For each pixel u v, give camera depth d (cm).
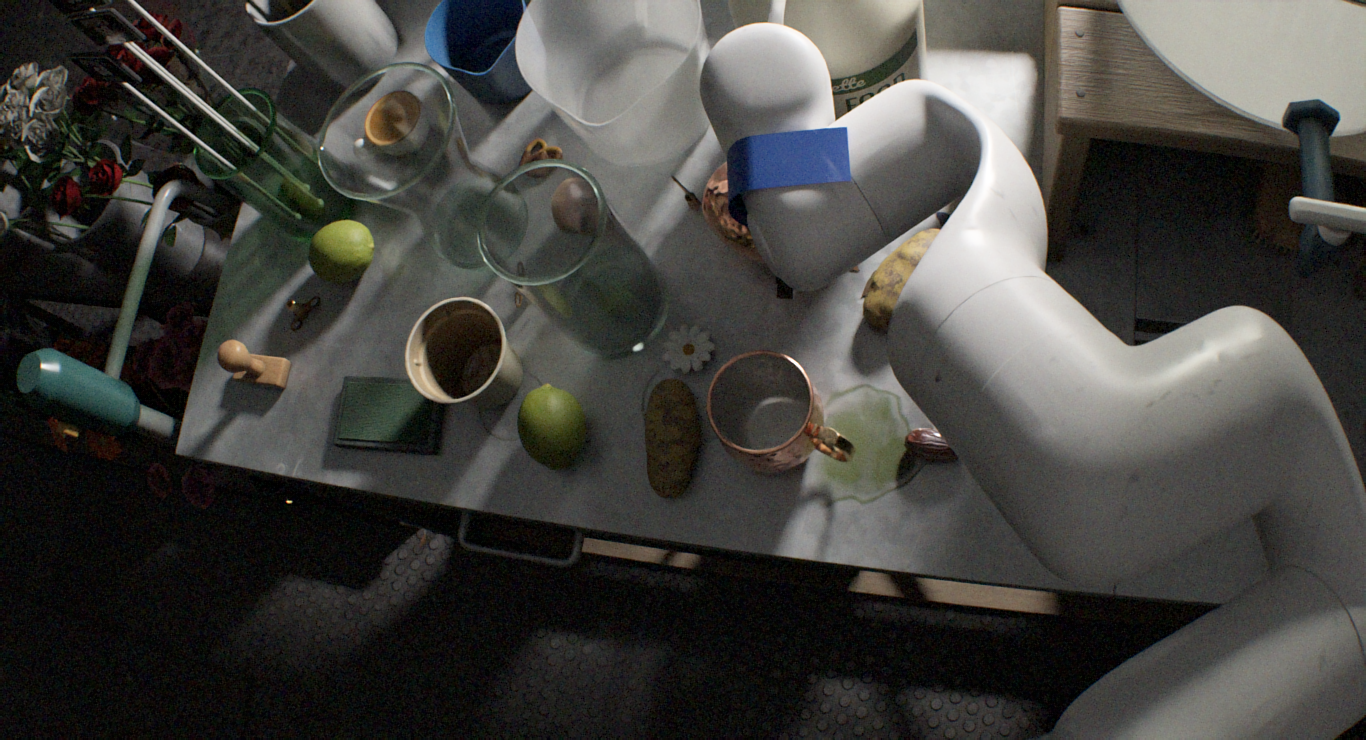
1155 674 36.2
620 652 174.2
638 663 173.0
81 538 208.3
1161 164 88.1
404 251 104.1
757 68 58.3
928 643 162.8
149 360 147.6
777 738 164.1
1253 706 33.7
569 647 176.5
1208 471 35.4
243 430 103.1
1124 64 64.4
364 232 101.1
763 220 57.8
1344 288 80.7
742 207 63.0
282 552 194.6
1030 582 81.4
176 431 108.7
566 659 176.0
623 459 92.6
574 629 177.2
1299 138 56.0
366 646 185.2
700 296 95.1
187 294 170.4
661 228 98.0
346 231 100.1
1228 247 84.6
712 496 89.8
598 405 94.5
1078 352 39.2
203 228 173.6
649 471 88.9
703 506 89.7
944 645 162.1
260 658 189.6
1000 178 49.1
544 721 173.8
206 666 191.4
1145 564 36.8
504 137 105.1
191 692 190.7
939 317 44.4
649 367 94.4
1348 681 33.8
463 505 95.0
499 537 170.1
